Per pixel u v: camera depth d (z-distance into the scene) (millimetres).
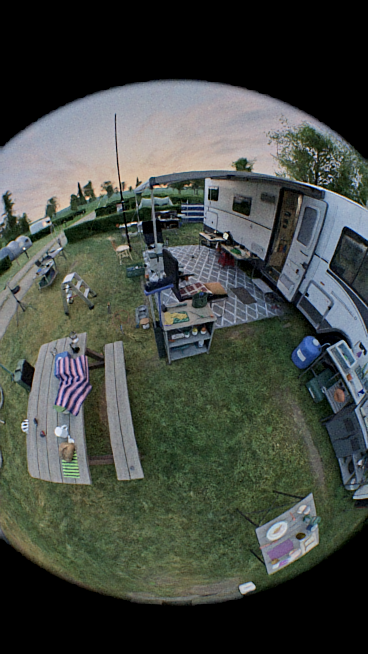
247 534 825
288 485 1161
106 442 1640
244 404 1923
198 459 1542
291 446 1490
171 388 2098
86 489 1222
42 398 1225
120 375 1738
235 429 1735
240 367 2257
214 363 2307
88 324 2854
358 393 1037
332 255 1430
